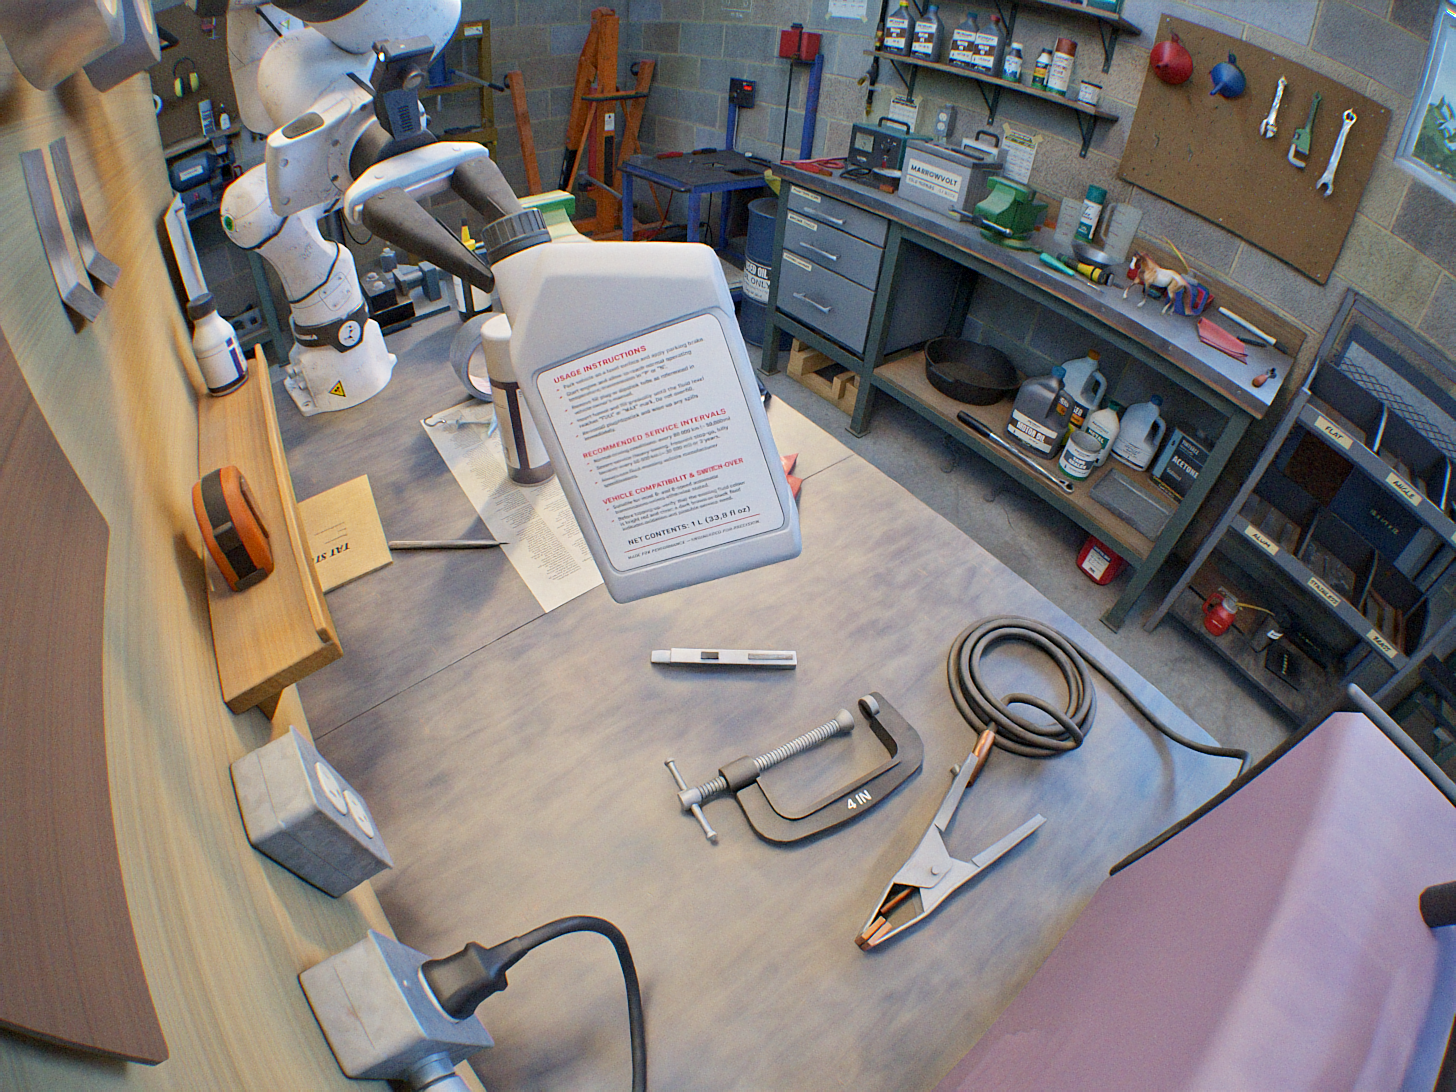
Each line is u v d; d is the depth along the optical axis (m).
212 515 0.326
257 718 0.352
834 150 2.511
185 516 0.359
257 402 0.511
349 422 0.798
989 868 0.474
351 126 0.313
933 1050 0.370
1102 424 1.866
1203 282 1.630
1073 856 0.482
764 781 0.493
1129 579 2.035
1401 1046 0.121
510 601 0.616
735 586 0.660
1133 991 0.237
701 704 0.561
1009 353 2.376
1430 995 0.133
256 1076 0.122
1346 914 0.168
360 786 0.459
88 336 0.228
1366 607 1.319
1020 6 1.572
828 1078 0.354
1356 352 1.323
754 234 2.494
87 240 0.231
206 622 0.328
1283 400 1.595
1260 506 1.596
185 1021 0.107
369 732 0.495
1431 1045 0.116
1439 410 1.158
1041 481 1.871
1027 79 1.725
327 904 0.294
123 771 0.153
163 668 0.231
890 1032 0.379
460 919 0.402
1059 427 1.861
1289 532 1.485
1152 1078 0.158
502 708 0.534
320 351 0.755
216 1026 0.121
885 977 0.409
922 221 1.724
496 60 2.696
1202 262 1.619
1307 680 1.600
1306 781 0.236
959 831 0.496
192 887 0.162
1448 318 1.036
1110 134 1.627
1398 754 0.222
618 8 2.898
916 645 0.629
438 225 0.332
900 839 0.489
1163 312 1.446
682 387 0.363
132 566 0.234
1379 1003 0.138
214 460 0.447
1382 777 0.213
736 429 0.375
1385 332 1.225
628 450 0.380
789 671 0.595
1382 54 0.815
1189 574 1.671
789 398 2.559
